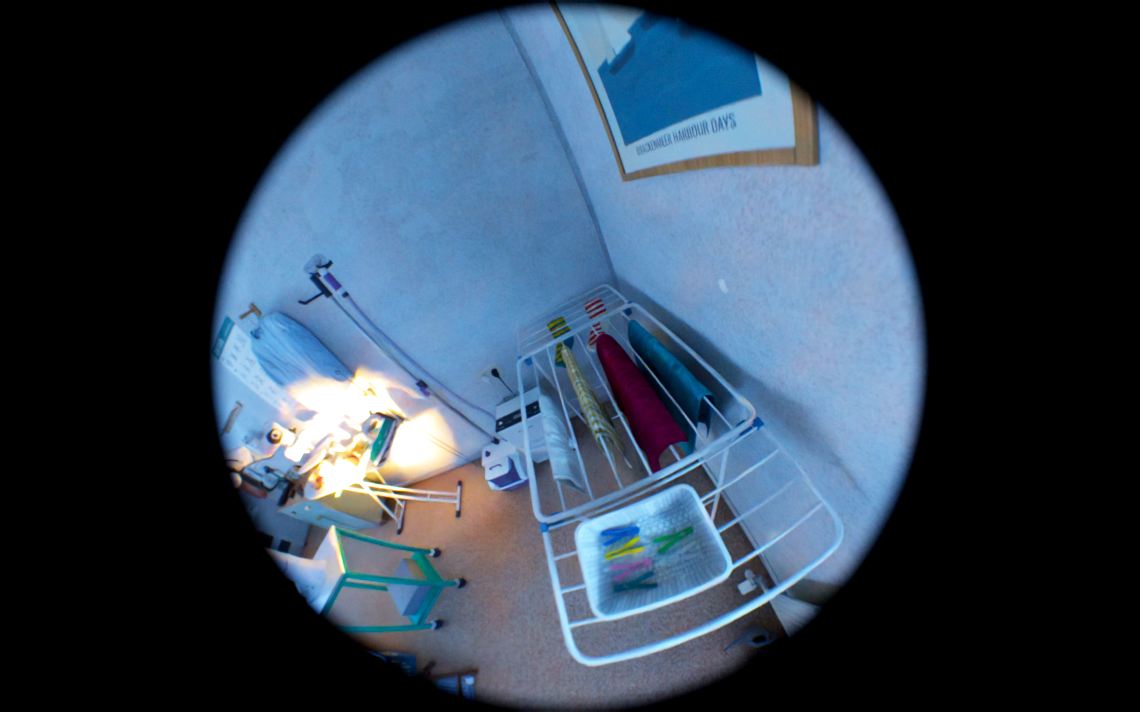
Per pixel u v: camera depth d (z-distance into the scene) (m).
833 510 0.201
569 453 0.559
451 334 1.057
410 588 0.800
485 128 0.587
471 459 1.735
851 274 0.157
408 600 0.746
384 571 1.172
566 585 0.888
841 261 0.163
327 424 1.148
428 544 1.286
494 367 1.235
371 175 0.557
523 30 0.349
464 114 0.536
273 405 0.916
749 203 0.252
